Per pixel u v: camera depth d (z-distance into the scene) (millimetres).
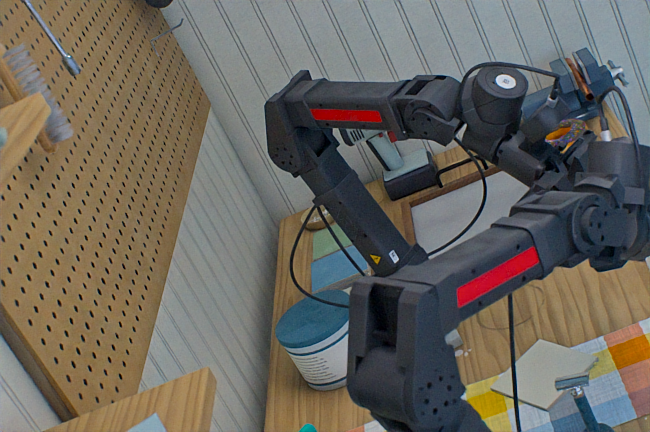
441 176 2139
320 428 1604
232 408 1649
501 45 2187
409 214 2007
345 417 1601
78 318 1224
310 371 1665
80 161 1409
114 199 1469
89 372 1197
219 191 2047
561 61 2101
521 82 1290
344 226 1570
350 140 2086
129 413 1012
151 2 1922
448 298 910
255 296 1999
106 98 1595
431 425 903
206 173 2012
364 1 2147
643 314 1501
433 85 1359
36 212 1229
